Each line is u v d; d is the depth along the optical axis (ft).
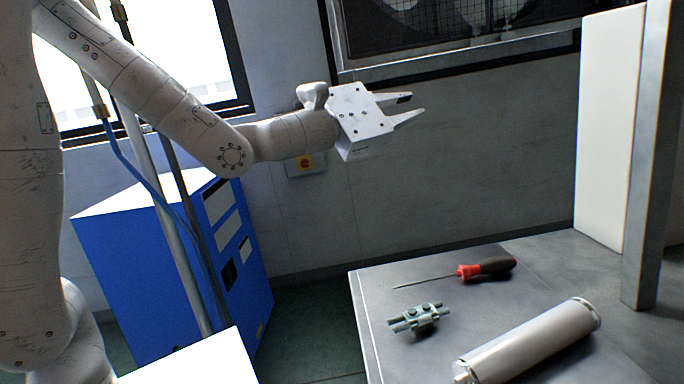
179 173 2.752
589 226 2.423
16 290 1.302
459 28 6.651
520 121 6.577
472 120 6.508
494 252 2.419
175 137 1.535
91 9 2.559
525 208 7.148
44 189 1.314
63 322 1.412
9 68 1.180
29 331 1.340
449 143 6.615
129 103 1.450
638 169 1.589
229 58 6.153
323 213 6.880
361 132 1.871
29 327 1.338
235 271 5.345
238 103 6.399
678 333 1.599
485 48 6.410
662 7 1.348
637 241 1.669
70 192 6.413
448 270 2.315
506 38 5.047
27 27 1.194
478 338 1.728
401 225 7.076
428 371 1.599
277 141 1.727
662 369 1.451
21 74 1.206
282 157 1.795
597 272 2.092
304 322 6.213
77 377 1.525
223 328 3.109
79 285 7.002
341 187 6.739
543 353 1.475
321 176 6.644
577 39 6.408
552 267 2.213
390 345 1.788
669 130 1.472
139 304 4.742
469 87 6.317
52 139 1.330
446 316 1.913
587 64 2.169
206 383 2.226
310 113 1.820
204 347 2.553
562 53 6.467
